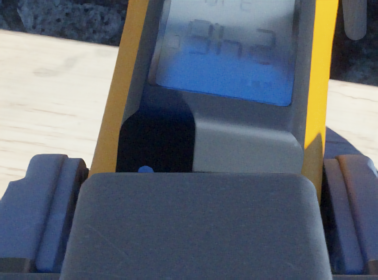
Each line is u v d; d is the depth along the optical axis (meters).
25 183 0.191
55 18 1.333
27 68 0.538
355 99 0.523
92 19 1.329
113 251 0.118
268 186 0.132
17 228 0.176
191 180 0.133
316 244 0.120
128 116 0.164
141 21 0.197
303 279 0.113
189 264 0.116
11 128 0.535
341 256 0.170
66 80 0.536
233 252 0.118
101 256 0.117
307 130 0.184
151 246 0.119
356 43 1.299
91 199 0.129
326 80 0.198
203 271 0.115
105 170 0.176
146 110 0.164
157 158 0.168
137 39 0.194
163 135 0.165
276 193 0.130
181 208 0.127
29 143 0.534
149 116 0.164
